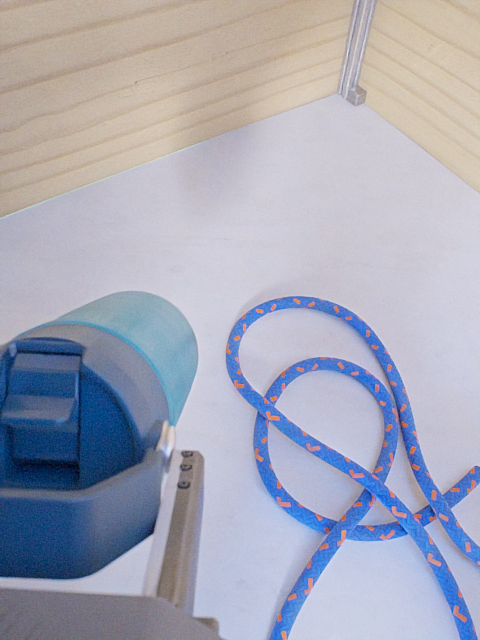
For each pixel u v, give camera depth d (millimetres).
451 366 500
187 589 112
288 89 690
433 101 636
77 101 539
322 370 492
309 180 639
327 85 725
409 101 667
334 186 635
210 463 439
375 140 688
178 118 626
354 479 418
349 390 482
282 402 473
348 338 513
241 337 501
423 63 623
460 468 444
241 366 492
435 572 388
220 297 535
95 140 584
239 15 572
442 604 385
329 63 697
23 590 94
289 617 366
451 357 505
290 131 692
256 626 373
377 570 397
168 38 545
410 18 610
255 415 465
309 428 460
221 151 664
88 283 539
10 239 569
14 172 557
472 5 540
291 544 405
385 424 455
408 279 558
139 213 598
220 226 591
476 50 559
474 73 573
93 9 483
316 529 405
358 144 682
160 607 93
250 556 399
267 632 371
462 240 593
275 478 423
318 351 504
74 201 605
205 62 591
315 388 482
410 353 506
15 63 478
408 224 604
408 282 555
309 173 646
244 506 420
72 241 571
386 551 405
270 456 444
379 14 645
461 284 557
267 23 599
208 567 394
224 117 664
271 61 642
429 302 542
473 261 576
